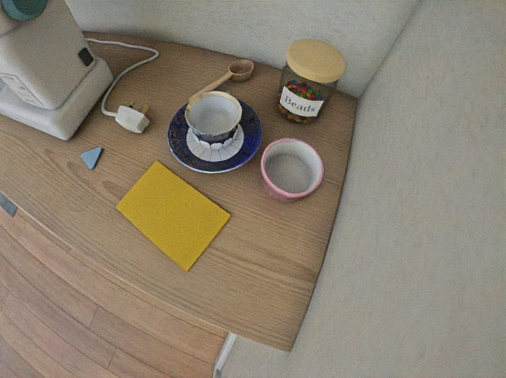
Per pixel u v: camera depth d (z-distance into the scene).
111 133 0.377
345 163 0.365
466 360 0.060
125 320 0.886
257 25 0.370
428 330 0.091
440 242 0.112
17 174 0.344
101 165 0.354
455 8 0.133
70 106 0.330
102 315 0.885
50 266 0.950
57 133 0.332
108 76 0.389
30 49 0.219
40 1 0.181
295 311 0.281
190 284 0.292
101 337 0.847
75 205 0.327
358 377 0.124
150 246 0.309
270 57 0.427
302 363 0.215
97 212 0.324
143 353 0.834
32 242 0.987
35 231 1.011
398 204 0.178
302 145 0.329
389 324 0.126
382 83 0.304
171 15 0.405
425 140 0.162
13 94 0.332
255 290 0.291
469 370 0.056
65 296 0.902
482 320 0.063
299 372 0.209
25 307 0.856
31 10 0.178
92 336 0.844
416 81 0.198
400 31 0.265
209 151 0.360
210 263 0.303
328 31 0.326
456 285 0.087
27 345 0.782
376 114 0.299
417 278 0.120
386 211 0.195
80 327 0.854
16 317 0.829
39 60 0.240
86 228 0.314
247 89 0.418
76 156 0.359
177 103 0.402
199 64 0.443
